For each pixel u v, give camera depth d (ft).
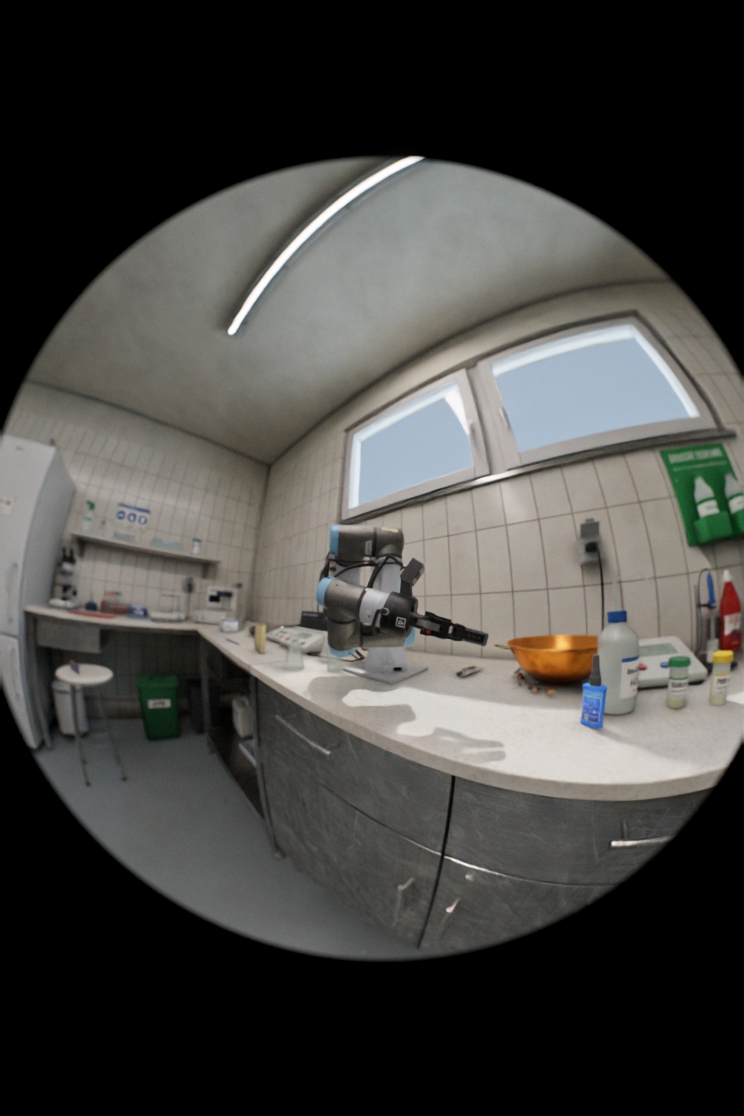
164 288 1.667
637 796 0.289
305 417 6.002
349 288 2.694
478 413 3.278
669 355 1.203
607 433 1.973
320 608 4.682
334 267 2.273
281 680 1.673
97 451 3.592
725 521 0.854
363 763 1.080
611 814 0.345
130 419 4.274
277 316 3.069
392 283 2.613
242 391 4.793
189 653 5.421
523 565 2.460
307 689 1.532
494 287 2.435
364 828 0.968
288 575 5.768
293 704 1.572
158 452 5.105
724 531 0.864
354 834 0.998
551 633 2.139
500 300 2.659
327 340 3.761
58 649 2.408
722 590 0.957
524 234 1.297
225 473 6.882
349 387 5.055
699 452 1.140
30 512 1.483
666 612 1.389
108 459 3.896
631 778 0.346
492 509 2.798
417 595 3.300
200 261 1.502
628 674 0.768
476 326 3.295
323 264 2.195
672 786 0.215
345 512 4.782
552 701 1.131
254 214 1.016
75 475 3.130
